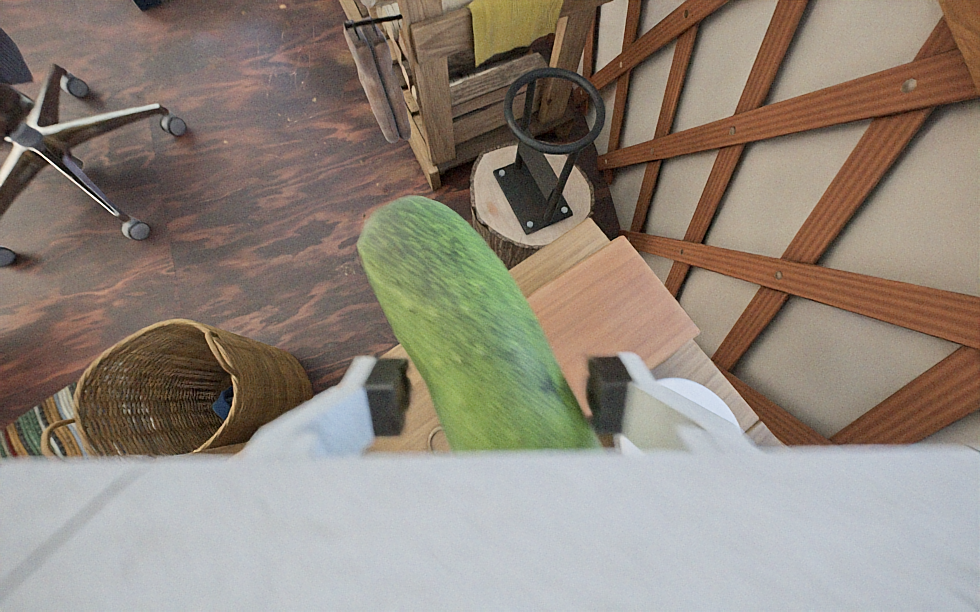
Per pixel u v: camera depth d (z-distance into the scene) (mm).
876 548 51
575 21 969
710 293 908
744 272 739
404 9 748
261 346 981
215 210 1291
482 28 822
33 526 55
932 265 468
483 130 1295
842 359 589
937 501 57
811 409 646
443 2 1210
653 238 1081
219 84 1429
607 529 54
